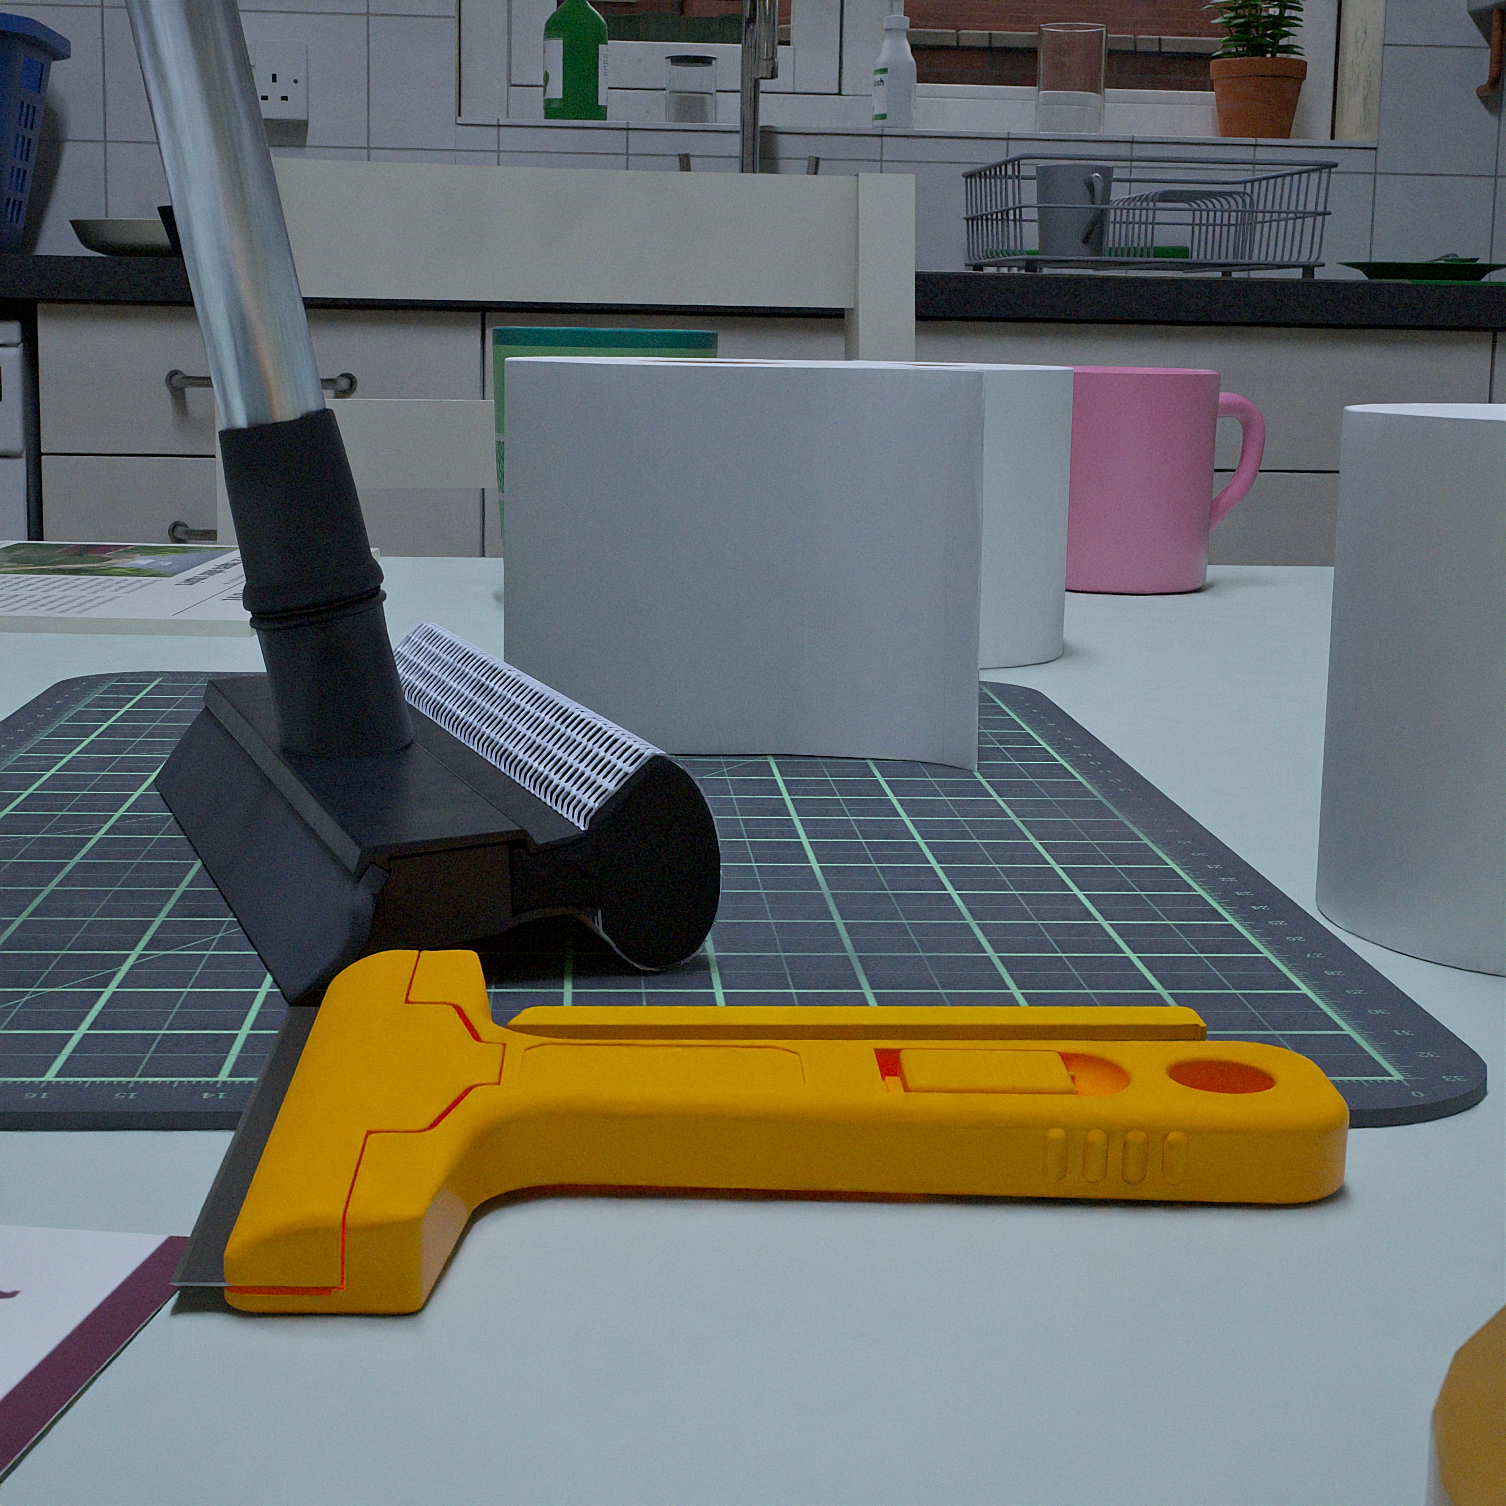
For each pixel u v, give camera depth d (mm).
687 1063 351
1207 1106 340
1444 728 466
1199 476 1107
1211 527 1154
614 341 974
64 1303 298
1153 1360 290
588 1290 307
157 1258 313
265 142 492
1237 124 3097
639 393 650
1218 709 782
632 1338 293
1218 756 697
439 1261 307
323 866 446
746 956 457
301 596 499
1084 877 528
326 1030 367
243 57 486
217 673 798
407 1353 287
